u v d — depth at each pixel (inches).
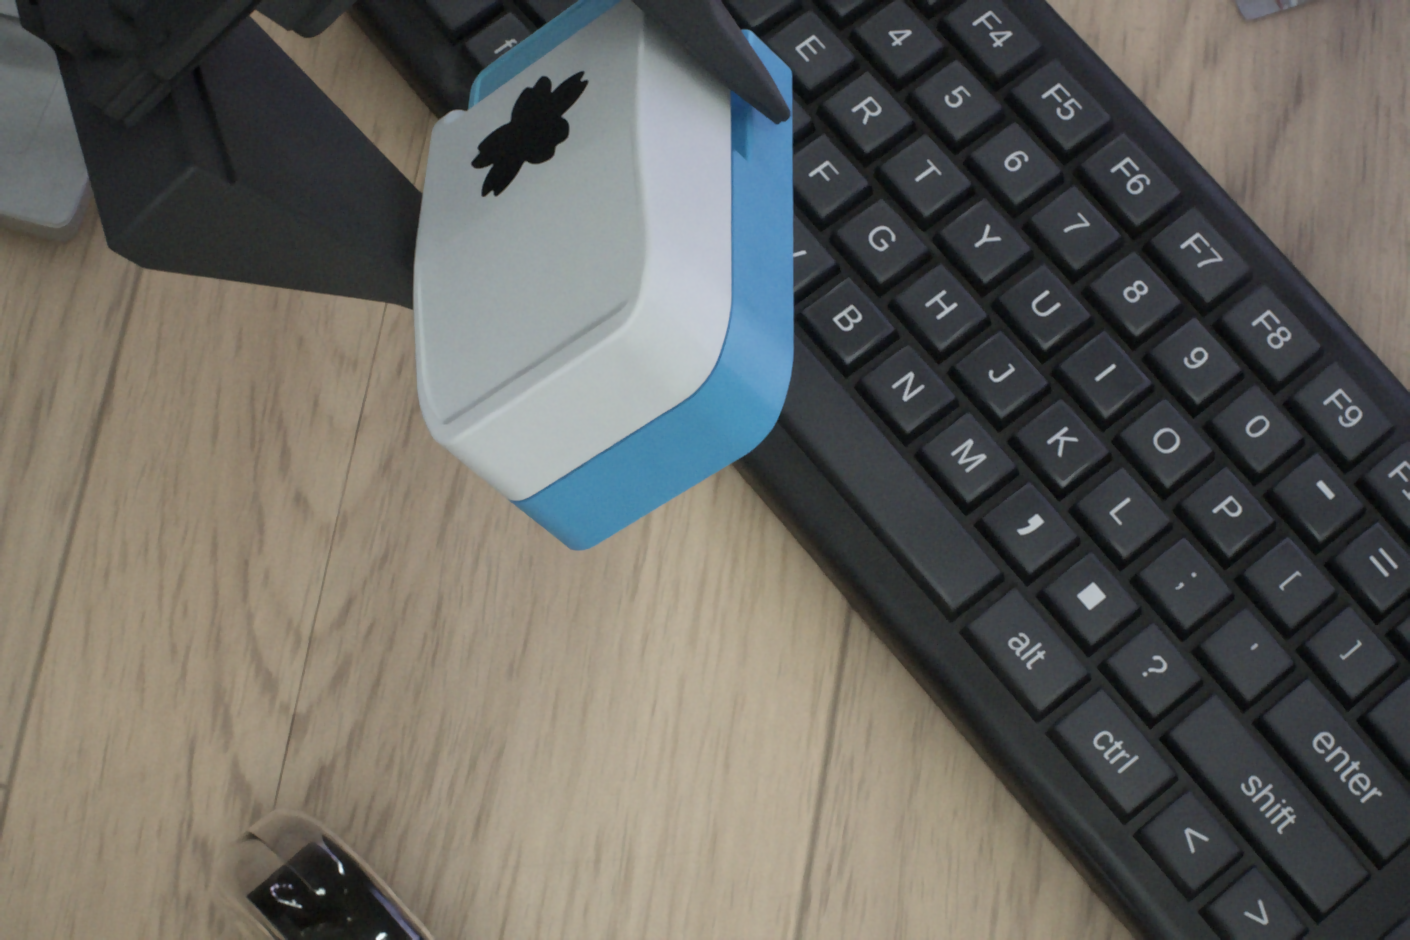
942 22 27.91
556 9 27.88
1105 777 25.29
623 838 25.71
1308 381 26.82
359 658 26.22
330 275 18.60
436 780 25.83
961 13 27.87
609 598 26.54
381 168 19.63
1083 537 26.30
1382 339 27.85
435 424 17.82
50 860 25.39
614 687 26.23
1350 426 26.42
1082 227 27.09
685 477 17.79
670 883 25.57
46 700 25.94
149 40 17.08
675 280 17.24
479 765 25.90
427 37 28.04
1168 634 25.98
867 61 27.95
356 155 19.46
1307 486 26.22
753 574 26.68
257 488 26.79
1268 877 25.21
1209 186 27.51
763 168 18.87
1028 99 27.55
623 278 17.24
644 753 26.01
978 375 26.58
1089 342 26.70
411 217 19.45
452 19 27.84
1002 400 26.50
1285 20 29.16
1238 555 26.12
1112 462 26.55
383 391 27.21
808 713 26.21
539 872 25.56
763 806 25.87
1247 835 25.23
